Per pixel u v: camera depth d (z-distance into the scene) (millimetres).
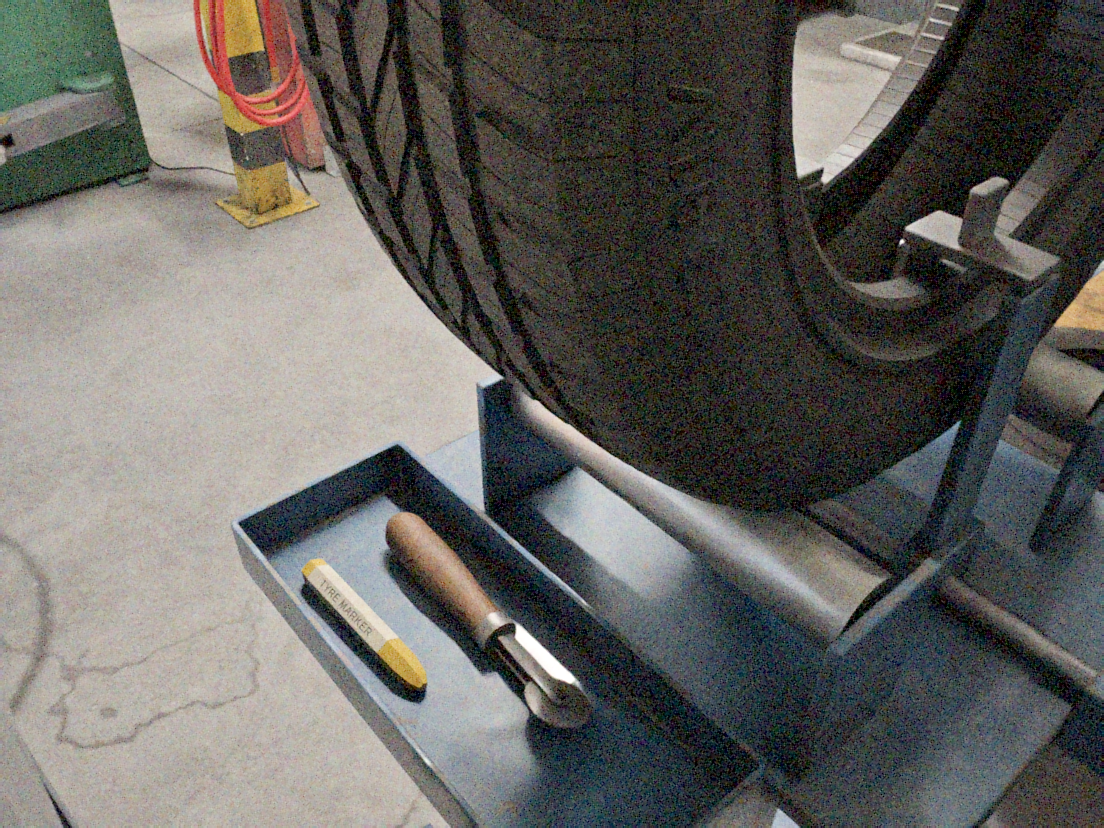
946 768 458
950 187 615
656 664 480
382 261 2136
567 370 300
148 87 3116
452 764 473
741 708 487
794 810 445
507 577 571
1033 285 411
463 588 537
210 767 1129
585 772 470
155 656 1261
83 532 1448
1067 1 579
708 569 564
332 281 2065
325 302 1994
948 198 613
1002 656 511
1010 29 603
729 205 262
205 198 2411
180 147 2688
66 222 2309
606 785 464
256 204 2299
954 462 473
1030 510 604
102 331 1908
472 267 287
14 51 2180
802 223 328
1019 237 476
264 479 1548
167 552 1415
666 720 489
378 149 296
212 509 1491
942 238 436
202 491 1524
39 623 1304
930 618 533
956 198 611
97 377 1779
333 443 1622
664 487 475
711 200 255
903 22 3689
